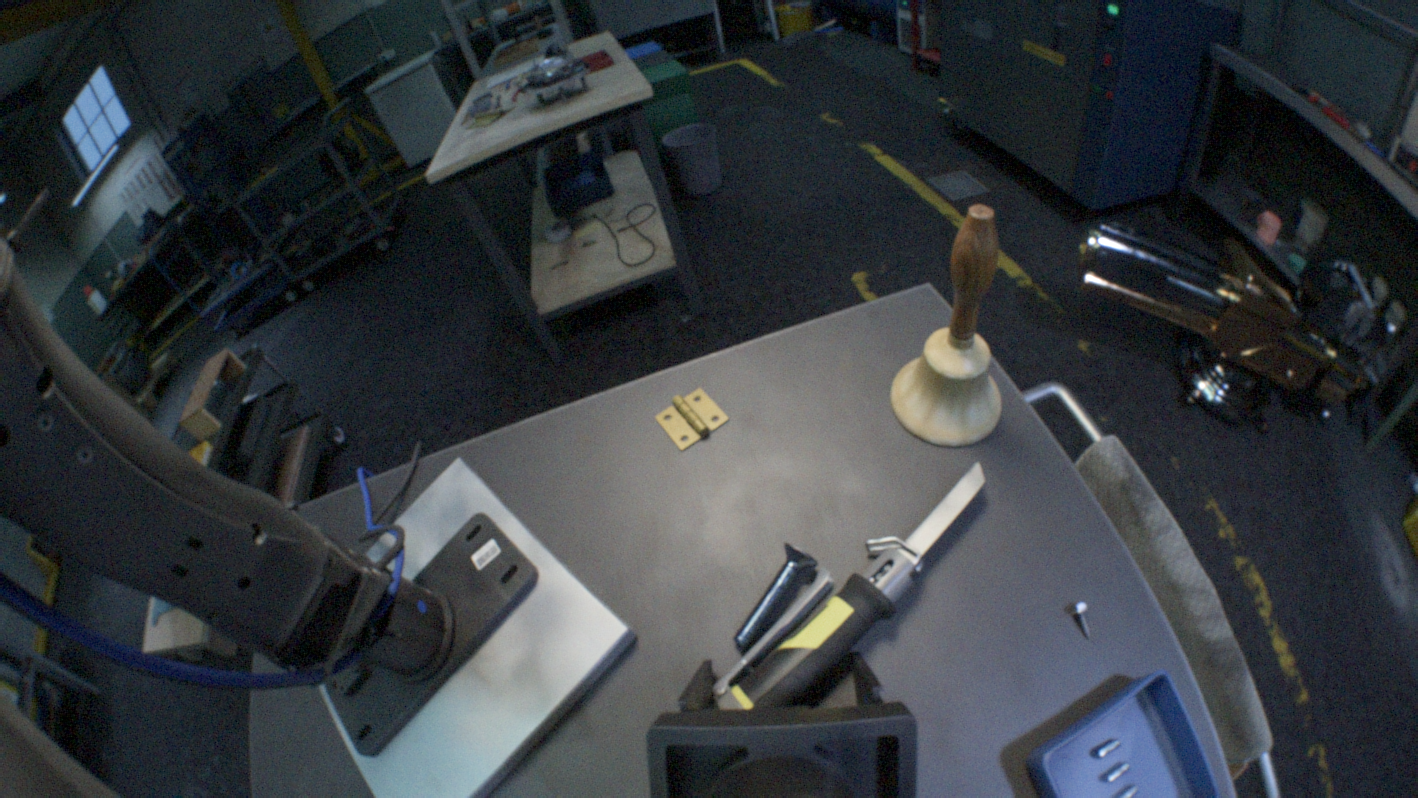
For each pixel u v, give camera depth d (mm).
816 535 314
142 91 2306
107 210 2863
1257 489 896
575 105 1126
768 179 2220
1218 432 1031
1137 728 187
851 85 2818
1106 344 1303
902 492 317
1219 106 1178
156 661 83
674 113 2195
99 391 81
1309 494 806
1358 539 638
